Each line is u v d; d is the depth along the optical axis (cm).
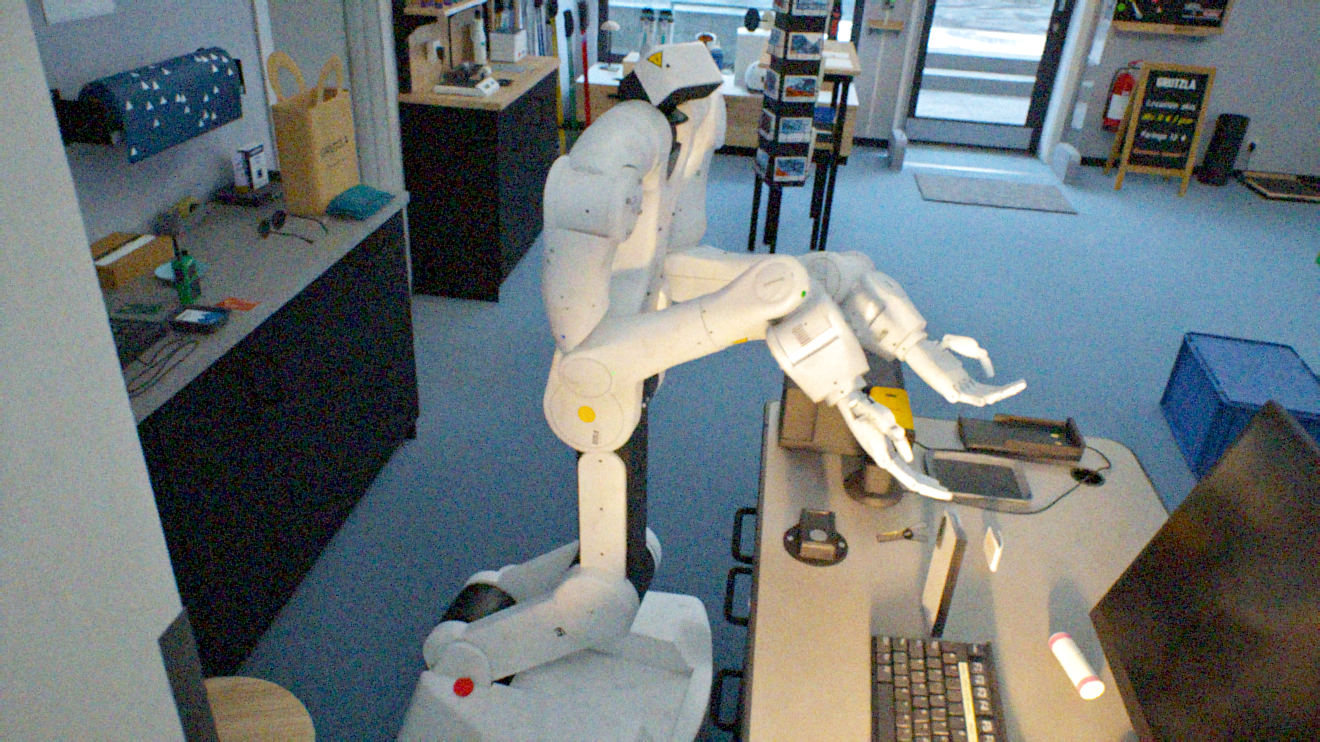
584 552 167.1
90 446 69.5
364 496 295.5
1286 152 680.6
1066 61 675.7
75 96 211.8
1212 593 91.2
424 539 278.5
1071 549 132.0
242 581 216.2
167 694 83.0
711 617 255.9
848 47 511.5
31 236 61.7
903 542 131.3
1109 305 466.1
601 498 160.3
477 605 189.3
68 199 64.6
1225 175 667.9
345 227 254.2
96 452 70.3
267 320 214.0
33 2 197.2
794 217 560.6
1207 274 512.2
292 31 367.4
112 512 72.8
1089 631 117.5
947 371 131.8
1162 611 97.2
